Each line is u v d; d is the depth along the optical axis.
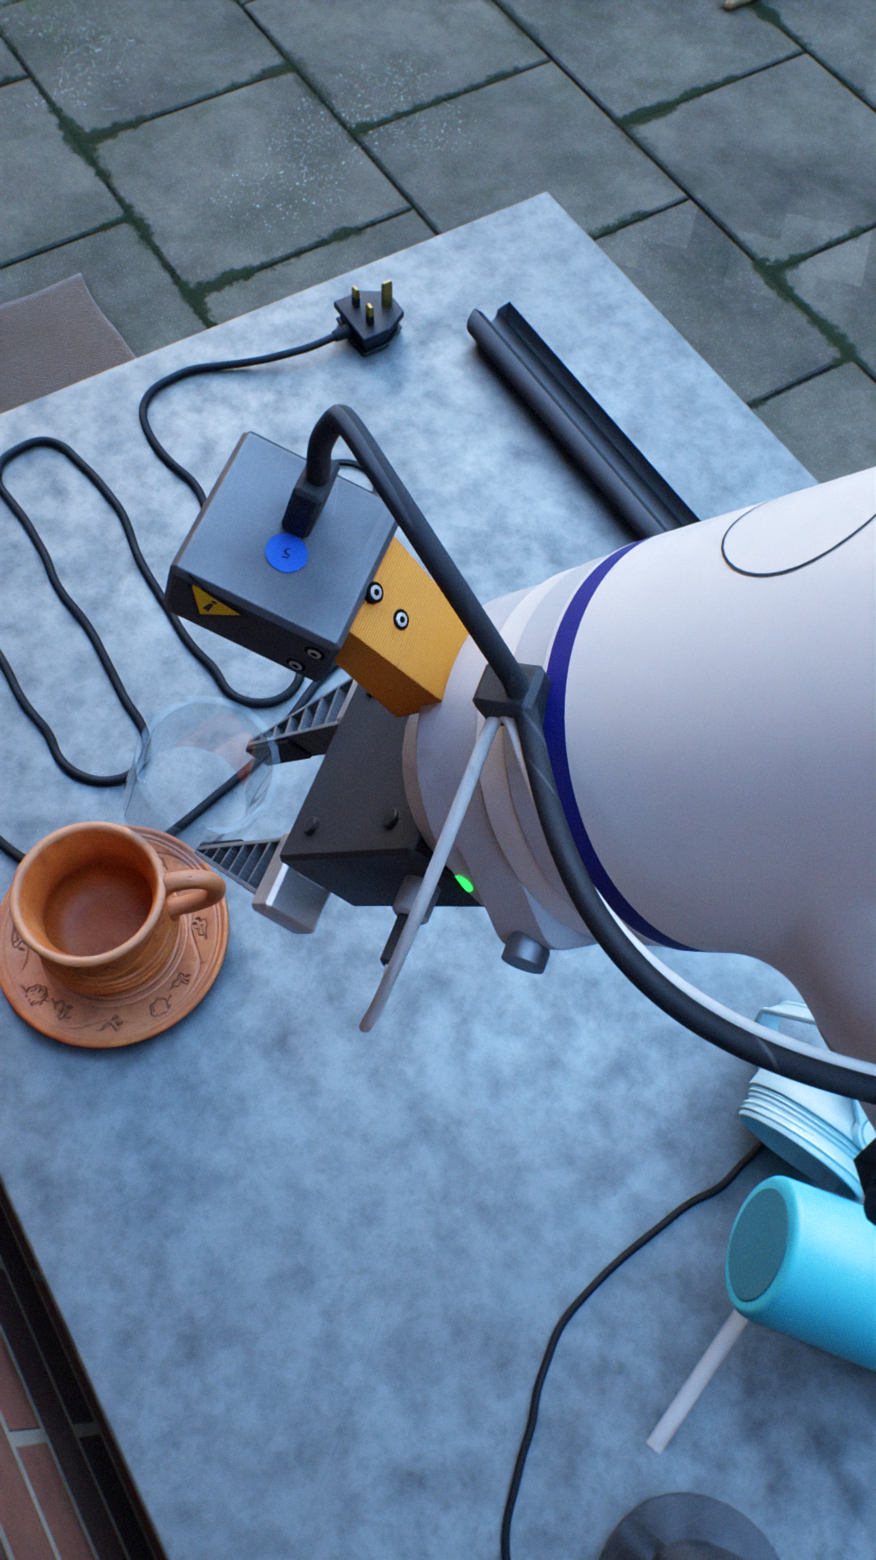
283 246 2.193
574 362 1.011
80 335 2.077
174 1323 0.689
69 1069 0.750
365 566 0.288
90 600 0.900
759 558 0.236
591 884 0.245
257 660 0.880
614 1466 0.661
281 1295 0.696
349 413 0.245
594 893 0.244
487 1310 0.694
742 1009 0.773
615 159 2.310
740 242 2.216
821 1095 0.666
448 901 0.364
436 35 2.464
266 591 0.280
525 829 0.282
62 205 2.231
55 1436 0.726
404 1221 0.714
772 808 0.226
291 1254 0.706
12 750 0.845
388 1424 0.668
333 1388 0.676
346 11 2.493
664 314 2.136
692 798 0.240
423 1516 0.650
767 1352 0.687
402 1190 0.722
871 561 0.212
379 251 2.192
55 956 0.692
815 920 0.236
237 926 0.792
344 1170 0.726
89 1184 0.721
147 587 0.906
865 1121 0.656
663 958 0.787
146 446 0.965
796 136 2.347
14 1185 0.720
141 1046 0.757
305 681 0.873
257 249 2.188
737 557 0.241
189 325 2.105
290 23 2.472
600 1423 0.670
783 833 0.227
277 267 2.171
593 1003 0.773
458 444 0.971
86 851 0.742
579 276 1.055
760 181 2.289
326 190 2.259
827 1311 0.592
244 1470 0.658
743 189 2.279
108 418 0.977
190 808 0.828
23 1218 0.712
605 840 0.263
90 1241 0.707
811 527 0.230
